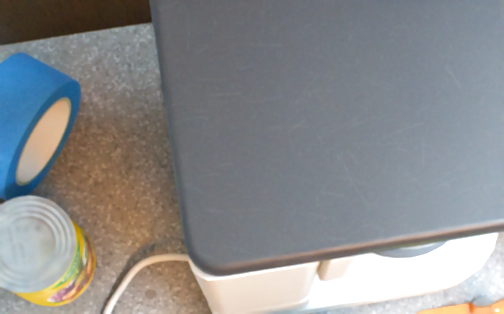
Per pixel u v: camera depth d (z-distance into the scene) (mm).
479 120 616
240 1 634
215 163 612
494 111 617
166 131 963
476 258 894
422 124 616
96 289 931
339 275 692
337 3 633
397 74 623
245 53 627
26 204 847
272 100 620
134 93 972
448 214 604
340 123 616
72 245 838
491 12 631
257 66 625
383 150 613
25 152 937
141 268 925
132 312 926
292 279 674
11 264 835
